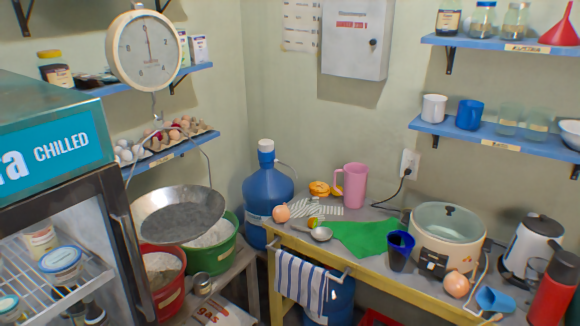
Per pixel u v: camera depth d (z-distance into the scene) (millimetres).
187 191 1199
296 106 1803
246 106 1999
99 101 762
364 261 1364
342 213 1637
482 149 1373
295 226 1530
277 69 1785
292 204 1707
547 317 1053
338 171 1649
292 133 1885
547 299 1035
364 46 1388
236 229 1644
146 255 1569
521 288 1235
